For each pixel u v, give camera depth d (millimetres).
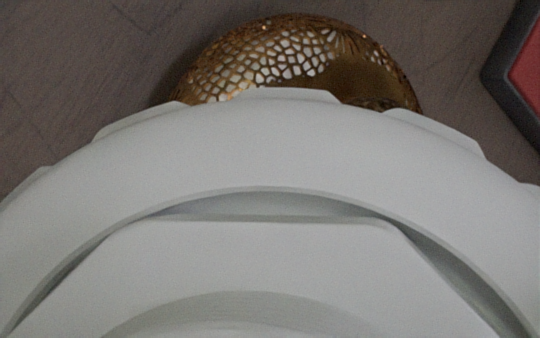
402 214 102
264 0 371
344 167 103
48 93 320
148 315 87
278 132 104
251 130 104
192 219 97
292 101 106
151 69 343
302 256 92
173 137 105
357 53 339
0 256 107
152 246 93
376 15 407
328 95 110
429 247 107
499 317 106
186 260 93
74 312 94
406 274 91
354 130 103
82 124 328
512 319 106
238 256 92
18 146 315
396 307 91
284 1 377
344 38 339
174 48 348
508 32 452
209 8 356
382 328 91
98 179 106
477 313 93
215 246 93
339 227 91
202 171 104
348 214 108
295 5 380
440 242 102
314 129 104
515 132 470
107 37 332
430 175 102
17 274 107
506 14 458
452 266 107
